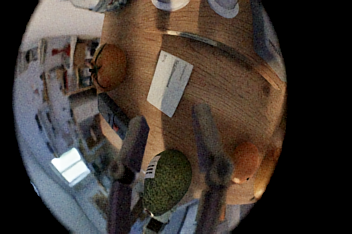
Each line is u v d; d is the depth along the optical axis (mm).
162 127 134
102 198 2208
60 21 206
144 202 63
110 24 142
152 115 139
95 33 713
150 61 119
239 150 58
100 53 97
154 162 98
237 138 74
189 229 524
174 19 70
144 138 63
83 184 2206
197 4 52
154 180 78
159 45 107
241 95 65
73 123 1424
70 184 1615
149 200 62
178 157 96
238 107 70
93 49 937
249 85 56
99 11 93
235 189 71
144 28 90
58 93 1228
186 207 1173
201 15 55
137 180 2067
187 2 56
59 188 897
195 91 98
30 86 471
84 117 1540
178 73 89
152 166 95
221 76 76
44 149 826
